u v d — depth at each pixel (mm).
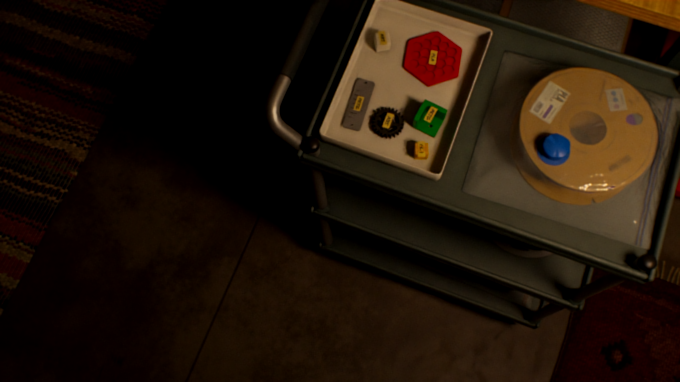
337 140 1009
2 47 1982
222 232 1796
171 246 1787
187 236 1795
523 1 1744
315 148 999
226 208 1816
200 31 1990
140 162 1864
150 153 1872
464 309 1718
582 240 983
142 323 1725
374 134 1040
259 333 1710
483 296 1578
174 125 1897
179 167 1857
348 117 1045
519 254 1290
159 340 1711
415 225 1316
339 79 1074
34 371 1694
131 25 1995
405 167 1007
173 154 1869
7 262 1778
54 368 1695
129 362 1695
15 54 1973
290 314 1724
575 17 1721
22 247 1789
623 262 972
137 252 1784
